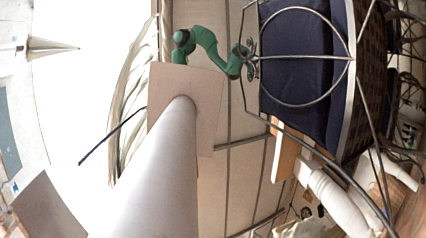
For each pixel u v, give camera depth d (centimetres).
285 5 34.0
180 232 10.0
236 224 306.9
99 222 7.6
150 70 52.5
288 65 39.2
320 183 44.8
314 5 24.1
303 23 29.5
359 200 115.5
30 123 142.3
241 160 254.8
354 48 15.2
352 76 17.1
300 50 33.0
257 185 289.8
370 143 25.2
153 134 22.9
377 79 19.8
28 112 134.7
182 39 77.9
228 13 178.0
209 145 63.7
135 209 9.3
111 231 6.9
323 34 24.3
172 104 43.0
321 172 48.4
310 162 56.2
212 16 177.5
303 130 37.4
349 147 23.5
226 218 280.4
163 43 151.3
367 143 25.7
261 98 57.6
